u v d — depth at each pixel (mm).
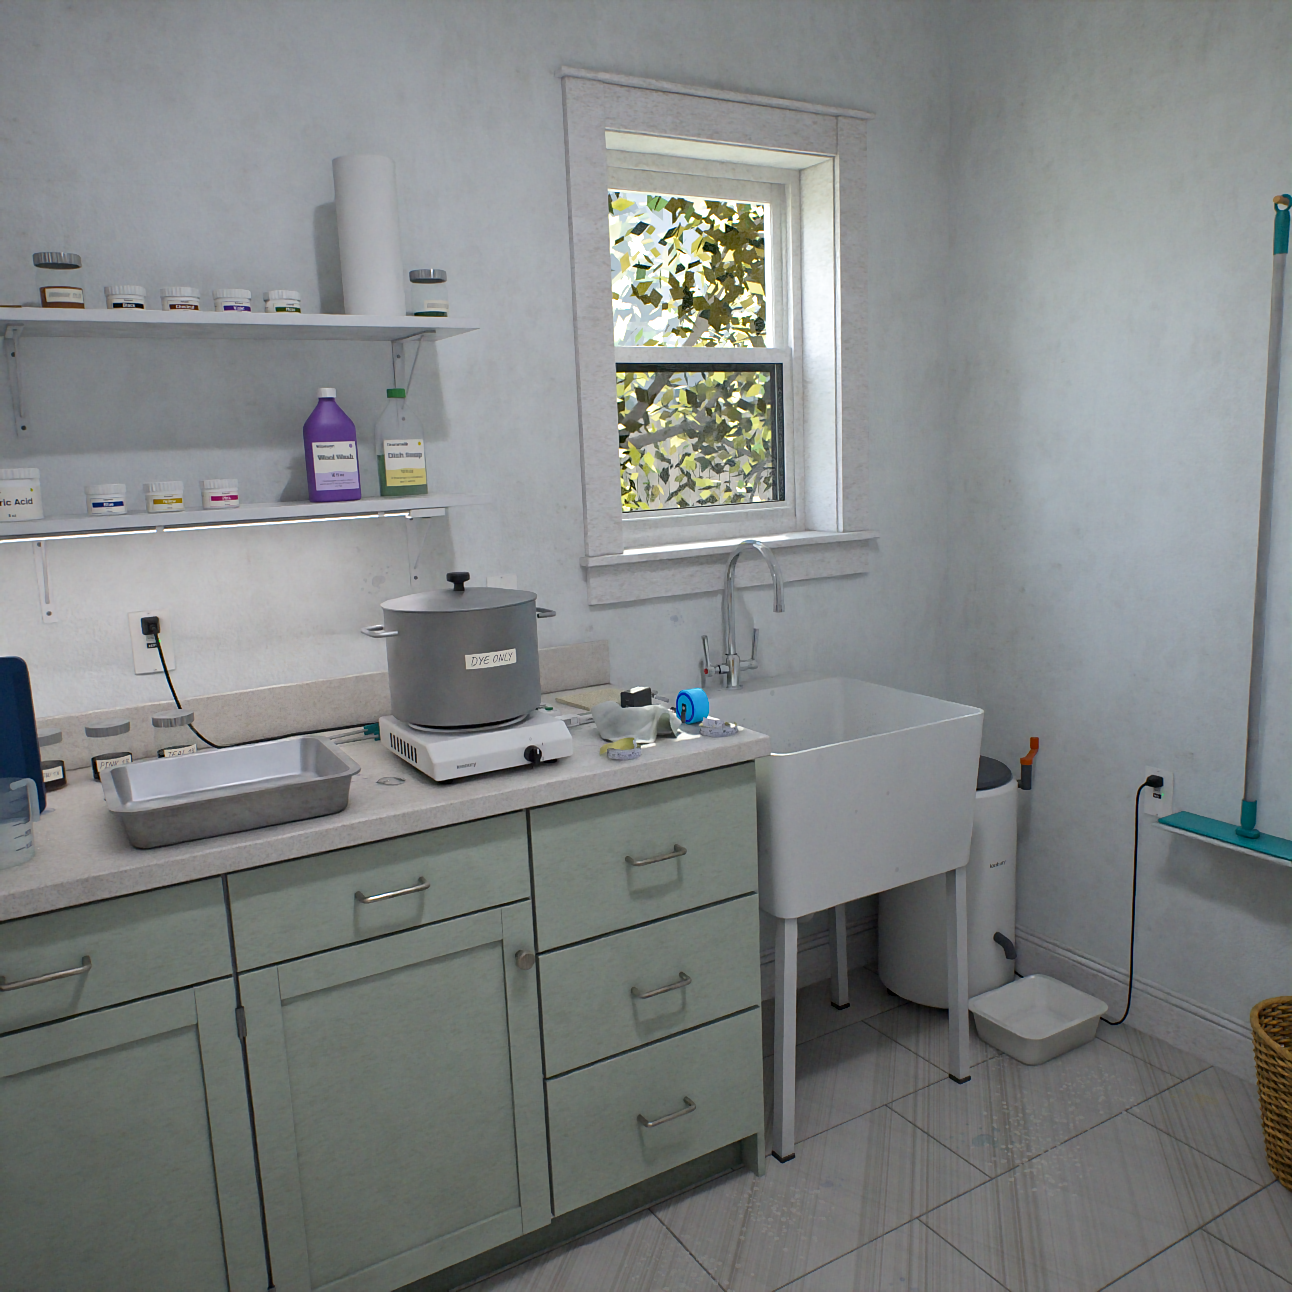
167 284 2003
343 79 2110
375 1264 1805
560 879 1883
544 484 2432
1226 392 2342
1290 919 2366
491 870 1814
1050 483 2752
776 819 2132
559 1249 2052
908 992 2824
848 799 2194
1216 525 2398
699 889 2035
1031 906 2975
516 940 1854
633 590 2562
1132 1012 2723
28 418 1916
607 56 2376
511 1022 1869
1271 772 2362
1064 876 2867
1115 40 2458
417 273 2090
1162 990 2650
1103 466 2618
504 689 1865
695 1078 2089
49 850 1583
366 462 2227
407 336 2139
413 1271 1836
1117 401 2565
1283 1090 2078
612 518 2507
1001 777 2741
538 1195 1942
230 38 2003
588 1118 1976
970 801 2380
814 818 2157
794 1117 2422
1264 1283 1902
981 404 2907
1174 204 2388
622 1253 2035
